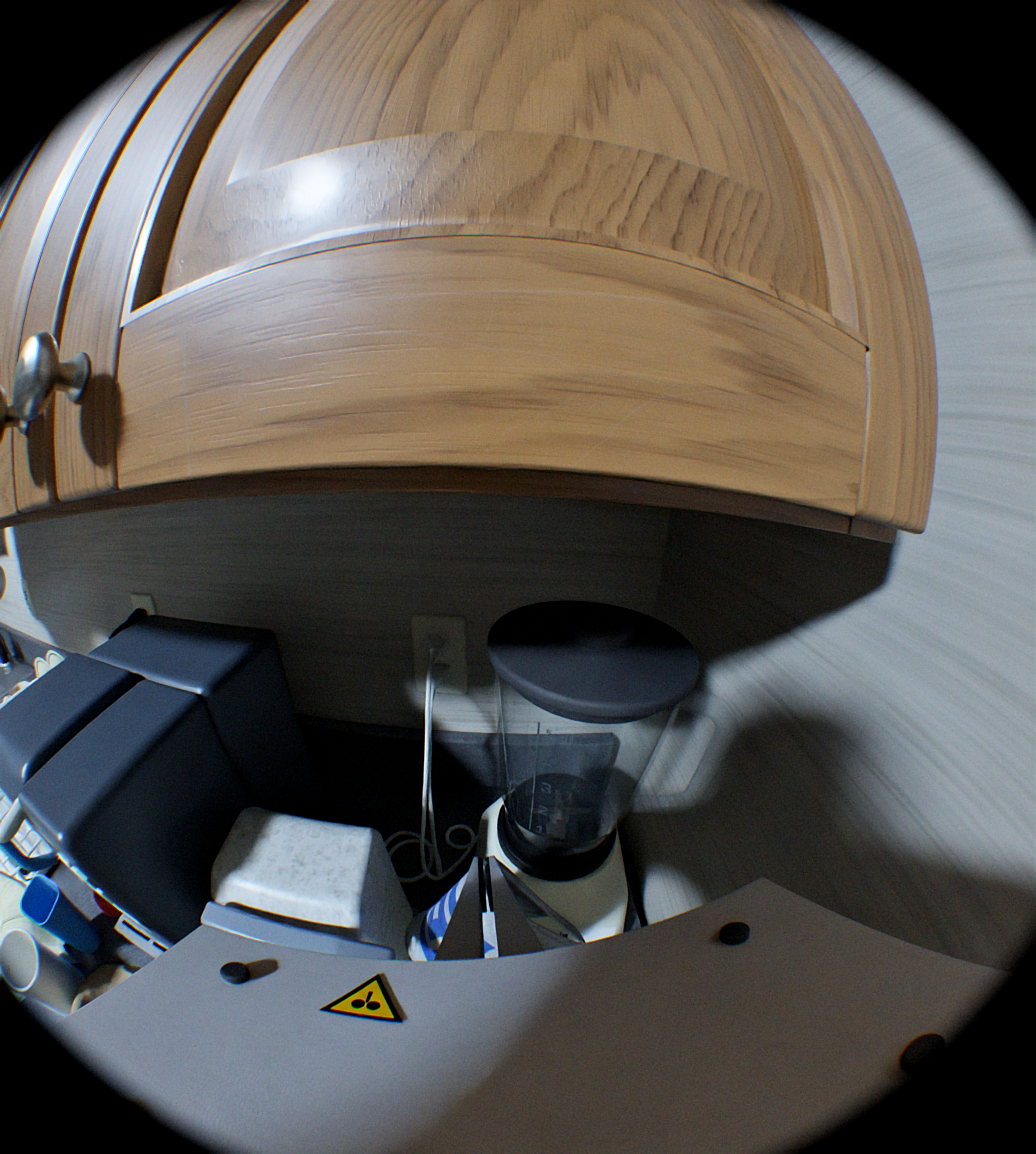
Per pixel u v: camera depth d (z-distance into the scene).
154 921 0.093
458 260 0.058
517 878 0.144
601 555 0.412
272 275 0.056
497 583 0.422
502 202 0.058
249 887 0.144
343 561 0.411
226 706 0.228
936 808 0.066
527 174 0.053
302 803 0.329
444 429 0.071
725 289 0.059
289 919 0.138
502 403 0.069
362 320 0.062
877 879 0.081
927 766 0.079
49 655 0.299
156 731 0.156
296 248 0.055
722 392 0.068
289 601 0.427
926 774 0.078
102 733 0.133
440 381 0.068
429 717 0.364
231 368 0.063
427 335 0.064
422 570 0.416
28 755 0.080
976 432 0.059
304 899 0.148
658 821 0.349
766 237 0.055
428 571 0.416
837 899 0.099
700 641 0.321
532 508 0.394
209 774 0.195
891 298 0.051
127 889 0.086
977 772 0.050
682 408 0.069
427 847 0.395
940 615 0.088
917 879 0.058
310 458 0.072
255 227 0.054
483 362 0.067
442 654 0.420
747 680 0.242
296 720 0.341
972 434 0.061
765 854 0.174
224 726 0.224
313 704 0.481
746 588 0.253
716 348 0.064
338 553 0.407
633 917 0.298
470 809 0.463
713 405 0.069
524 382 0.068
